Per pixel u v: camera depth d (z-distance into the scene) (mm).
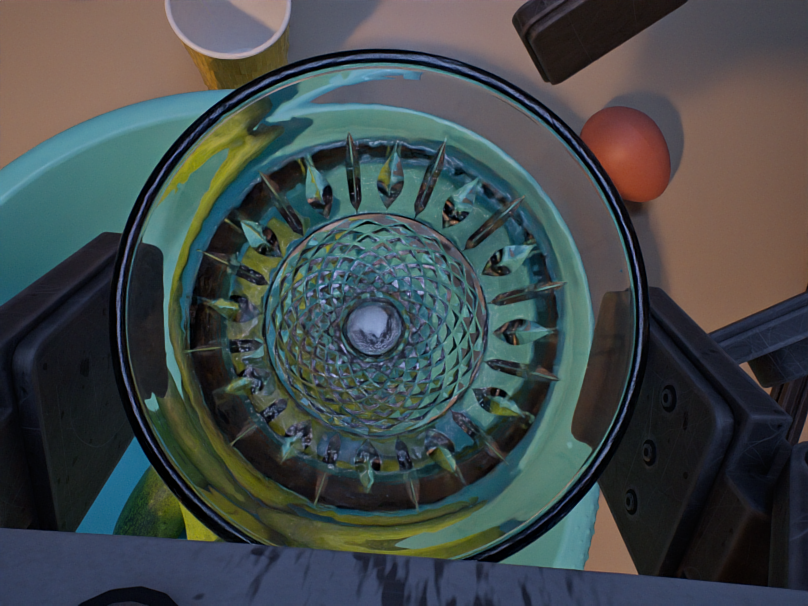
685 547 77
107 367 85
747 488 67
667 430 80
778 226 492
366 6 490
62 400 73
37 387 67
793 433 438
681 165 493
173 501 364
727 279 478
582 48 147
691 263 478
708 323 470
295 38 478
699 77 510
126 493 399
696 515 74
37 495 73
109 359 85
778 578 52
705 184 492
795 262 487
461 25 496
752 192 495
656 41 513
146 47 463
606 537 431
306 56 476
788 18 531
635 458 88
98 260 85
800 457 64
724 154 499
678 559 77
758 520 65
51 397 70
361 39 484
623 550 430
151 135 310
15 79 447
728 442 69
